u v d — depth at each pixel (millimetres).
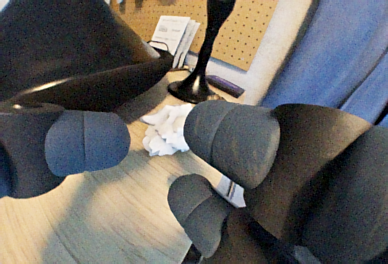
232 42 260
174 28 218
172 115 80
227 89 239
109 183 61
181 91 166
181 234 53
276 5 149
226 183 665
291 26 171
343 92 150
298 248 496
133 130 100
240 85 341
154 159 85
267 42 229
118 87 57
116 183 63
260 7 170
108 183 61
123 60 66
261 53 255
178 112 84
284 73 220
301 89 206
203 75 166
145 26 324
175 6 246
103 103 56
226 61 302
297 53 175
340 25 79
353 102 135
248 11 189
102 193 55
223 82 255
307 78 184
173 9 255
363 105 122
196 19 255
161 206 62
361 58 86
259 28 205
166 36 234
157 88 176
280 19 175
